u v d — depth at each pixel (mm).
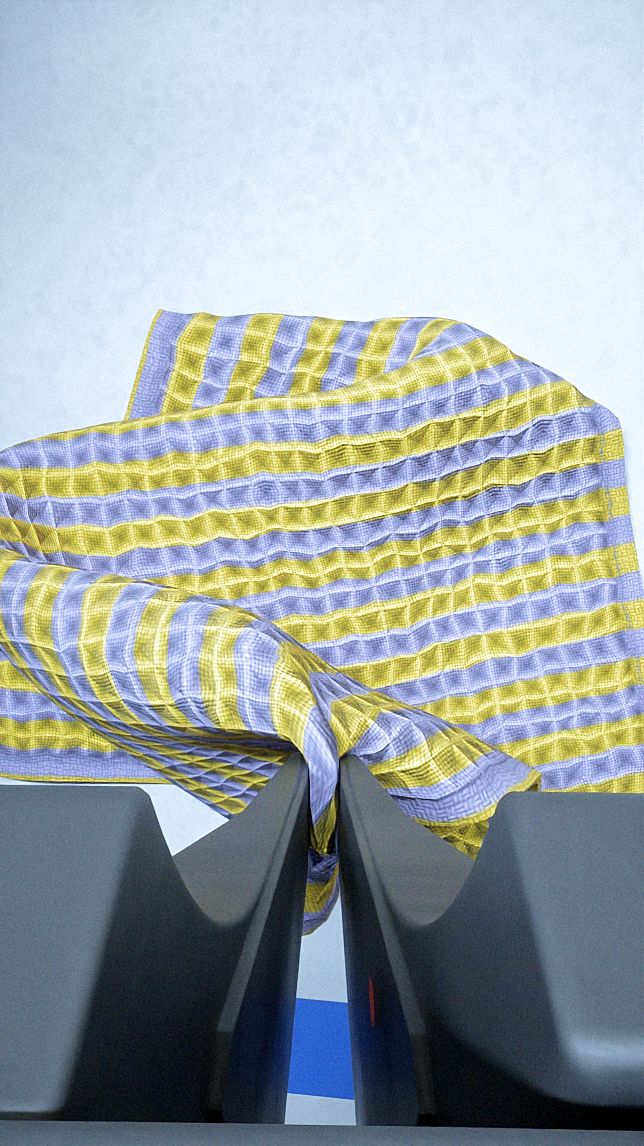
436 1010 51
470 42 228
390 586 229
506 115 229
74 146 235
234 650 148
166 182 234
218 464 219
